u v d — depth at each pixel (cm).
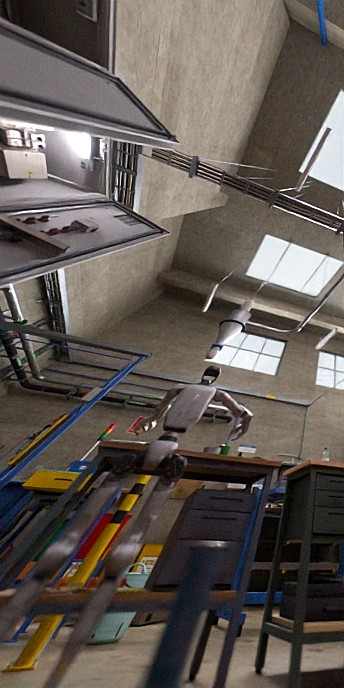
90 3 107.8
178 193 342.4
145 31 181.4
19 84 79.0
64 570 172.8
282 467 418.7
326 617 109.9
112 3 111.5
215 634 163.8
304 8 313.9
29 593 72.5
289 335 754.7
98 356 470.4
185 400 135.4
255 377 570.3
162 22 188.9
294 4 315.0
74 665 112.2
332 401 597.7
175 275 625.8
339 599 116.2
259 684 96.2
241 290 685.8
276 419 500.9
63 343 404.5
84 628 70.4
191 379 498.1
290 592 119.9
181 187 340.6
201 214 546.9
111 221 157.4
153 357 513.4
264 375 585.4
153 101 221.6
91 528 192.1
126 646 138.4
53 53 97.0
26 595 72.0
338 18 315.4
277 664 115.7
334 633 102.8
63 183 161.8
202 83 263.8
